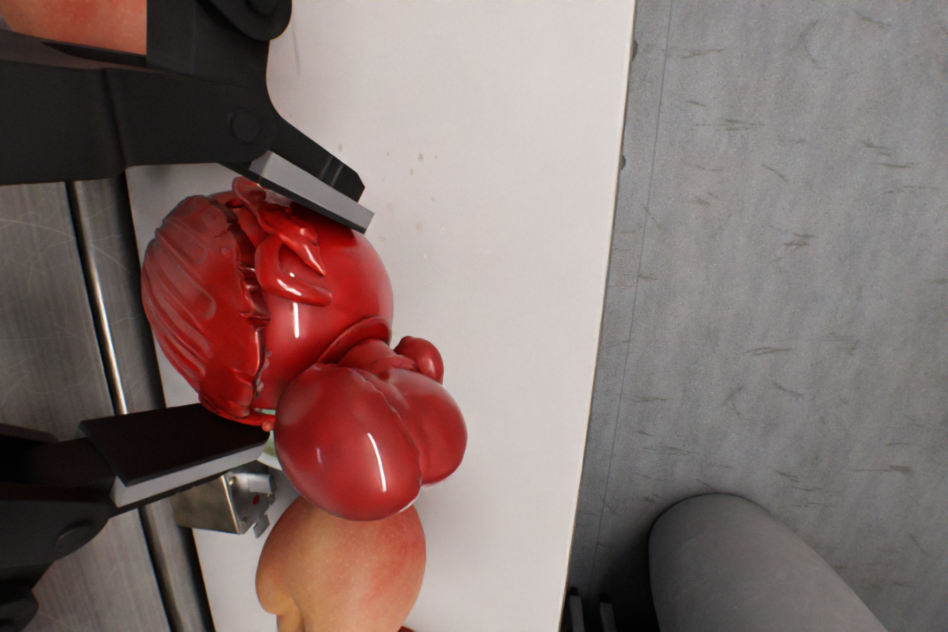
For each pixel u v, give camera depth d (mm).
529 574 206
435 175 165
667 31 851
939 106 786
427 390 82
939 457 956
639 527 1166
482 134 157
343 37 158
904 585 1055
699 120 882
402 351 102
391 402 75
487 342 178
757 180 889
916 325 895
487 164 160
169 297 78
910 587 1053
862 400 960
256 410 101
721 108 868
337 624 136
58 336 176
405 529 169
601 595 1247
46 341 171
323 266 82
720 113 871
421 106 159
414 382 83
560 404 179
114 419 80
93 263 187
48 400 173
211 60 53
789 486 1049
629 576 1216
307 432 64
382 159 167
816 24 795
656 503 1136
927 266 862
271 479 205
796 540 895
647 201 946
